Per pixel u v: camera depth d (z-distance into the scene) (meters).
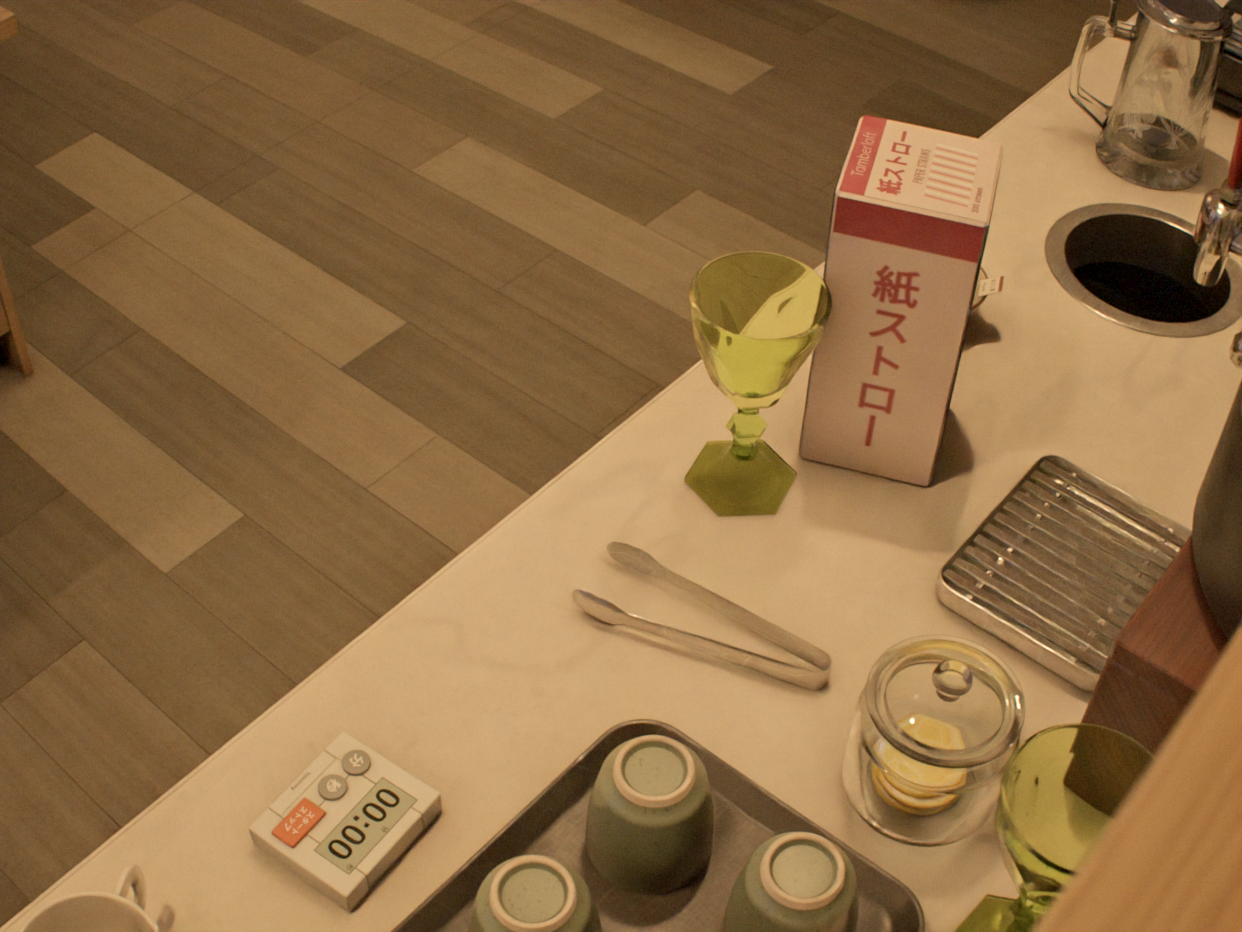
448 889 0.774
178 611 2.068
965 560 0.955
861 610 0.930
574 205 2.727
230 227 2.674
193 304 2.524
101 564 2.123
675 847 0.760
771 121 2.936
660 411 1.048
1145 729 0.769
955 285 0.882
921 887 0.797
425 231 2.668
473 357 2.438
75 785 1.864
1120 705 0.772
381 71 3.048
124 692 1.969
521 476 2.258
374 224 2.681
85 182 2.777
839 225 0.879
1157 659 0.741
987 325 1.120
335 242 2.644
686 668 0.898
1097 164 1.278
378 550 2.153
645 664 0.899
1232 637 0.730
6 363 2.419
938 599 0.937
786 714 0.875
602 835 0.769
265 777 0.838
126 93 3.000
